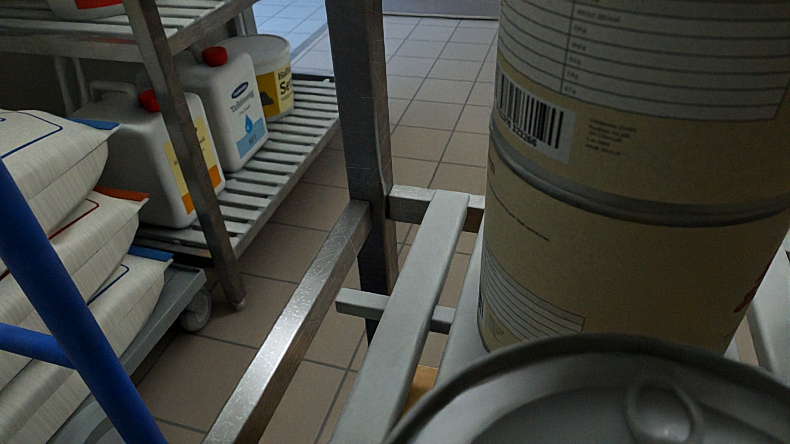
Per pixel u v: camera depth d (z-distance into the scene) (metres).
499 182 0.278
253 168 1.424
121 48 0.882
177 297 1.076
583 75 0.205
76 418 0.818
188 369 1.122
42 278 0.308
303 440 0.985
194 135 0.983
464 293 0.401
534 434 0.155
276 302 1.257
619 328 0.265
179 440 0.998
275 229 1.470
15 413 0.778
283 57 1.532
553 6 0.202
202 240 1.196
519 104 0.241
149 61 0.877
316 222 1.485
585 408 0.160
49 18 1.000
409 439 0.155
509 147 0.260
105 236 0.891
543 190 0.246
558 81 0.214
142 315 1.001
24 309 0.765
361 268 0.566
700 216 0.219
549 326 0.287
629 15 0.183
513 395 0.165
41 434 0.827
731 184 0.209
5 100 1.162
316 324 0.419
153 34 0.850
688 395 0.159
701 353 0.167
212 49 1.294
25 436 0.804
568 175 0.232
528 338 0.305
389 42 2.514
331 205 1.543
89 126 0.860
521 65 0.231
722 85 0.185
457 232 0.460
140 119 1.096
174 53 0.906
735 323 0.280
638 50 0.187
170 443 0.994
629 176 0.216
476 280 0.411
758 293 0.386
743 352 1.084
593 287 0.256
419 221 0.519
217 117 1.292
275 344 0.378
